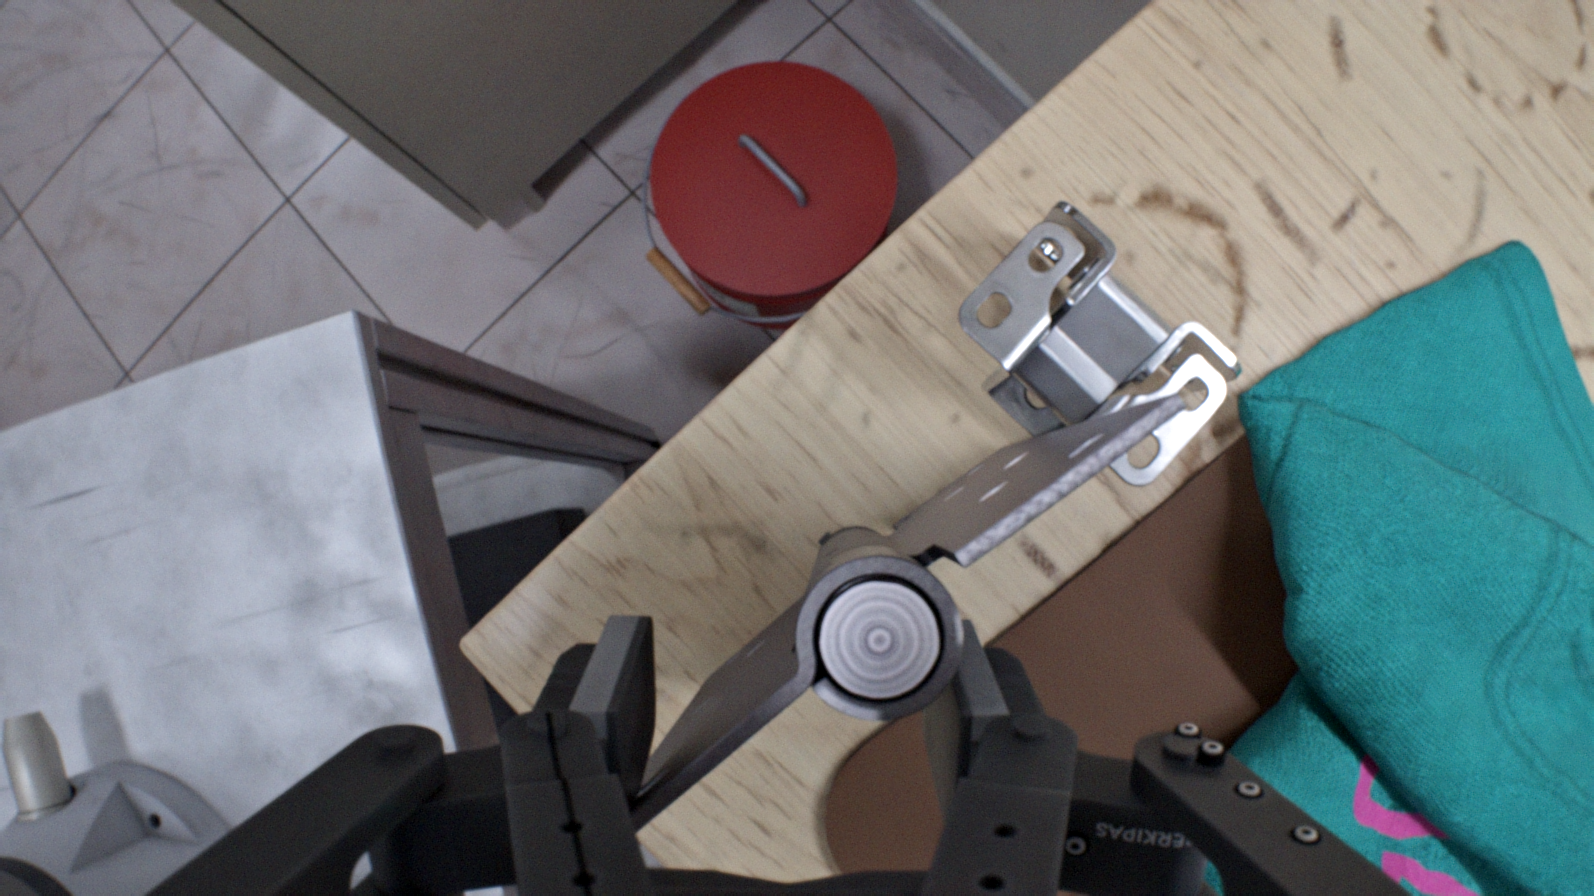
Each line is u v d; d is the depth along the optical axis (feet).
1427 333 0.912
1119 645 0.922
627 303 3.819
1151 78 0.957
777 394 0.953
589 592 0.950
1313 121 0.950
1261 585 0.920
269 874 0.312
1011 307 0.802
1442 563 0.809
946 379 0.950
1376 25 0.953
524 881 0.296
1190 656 0.919
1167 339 0.801
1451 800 0.805
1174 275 0.948
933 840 0.919
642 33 3.278
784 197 3.070
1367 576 0.816
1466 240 0.941
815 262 3.067
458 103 2.803
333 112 2.399
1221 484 0.925
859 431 0.950
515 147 3.272
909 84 3.826
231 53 3.919
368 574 1.324
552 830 0.324
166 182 3.902
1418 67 0.950
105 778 1.248
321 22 2.095
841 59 3.837
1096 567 0.925
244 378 1.341
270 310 3.861
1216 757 0.392
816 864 0.933
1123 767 0.427
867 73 3.832
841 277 3.161
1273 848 0.337
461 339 3.831
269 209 3.880
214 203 3.890
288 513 1.331
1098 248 0.818
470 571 2.966
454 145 2.972
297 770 1.315
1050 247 0.923
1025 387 0.938
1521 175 0.942
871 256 0.959
